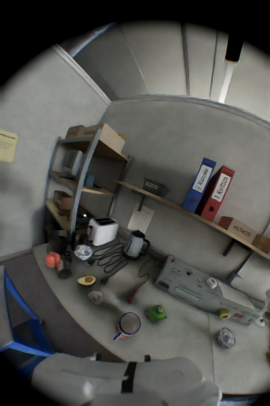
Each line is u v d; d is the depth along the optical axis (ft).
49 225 3.286
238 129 1.644
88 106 2.253
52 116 1.542
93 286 1.287
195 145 2.169
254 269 1.984
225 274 2.317
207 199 1.527
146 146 2.628
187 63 1.330
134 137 2.712
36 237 2.958
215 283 1.775
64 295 0.906
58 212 2.601
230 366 0.494
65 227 2.193
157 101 2.220
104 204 3.448
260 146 1.515
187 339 0.942
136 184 2.904
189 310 1.504
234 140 1.767
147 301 1.458
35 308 1.443
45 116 1.366
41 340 0.753
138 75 2.351
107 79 2.605
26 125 1.069
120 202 3.182
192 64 1.328
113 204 3.219
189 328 1.133
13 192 1.628
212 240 2.373
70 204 3.044
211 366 0.543
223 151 1.944
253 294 1.999
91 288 1.237
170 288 1.762
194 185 1.520
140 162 2.766
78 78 1.179
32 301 1.532
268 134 1.316
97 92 2.033
